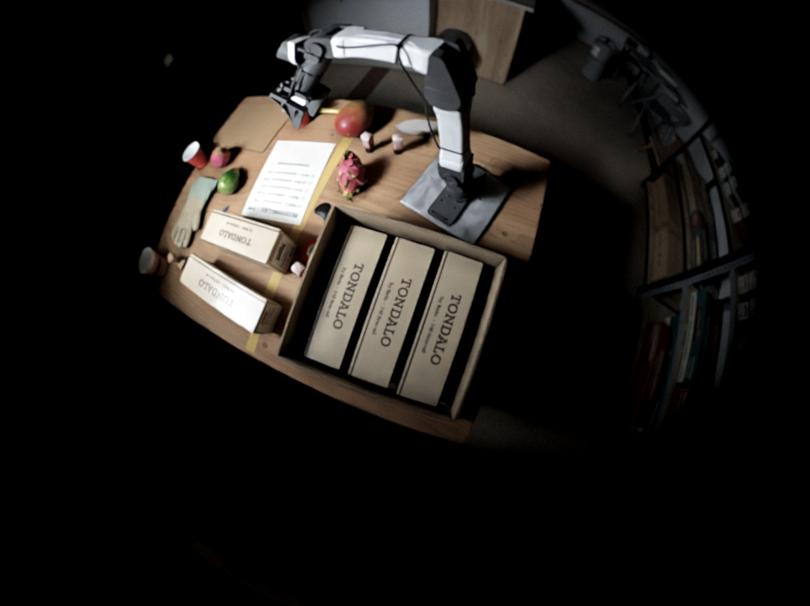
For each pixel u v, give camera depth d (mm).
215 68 2005
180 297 763
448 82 362
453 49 340
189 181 829
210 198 811
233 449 1442
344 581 1121
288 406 1487
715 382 828
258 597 483
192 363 1520
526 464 1421
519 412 1469
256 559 906
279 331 745
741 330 549
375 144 820
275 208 794
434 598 1087
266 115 853
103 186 1854
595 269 1574
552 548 1295
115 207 1756
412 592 1029
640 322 1431
